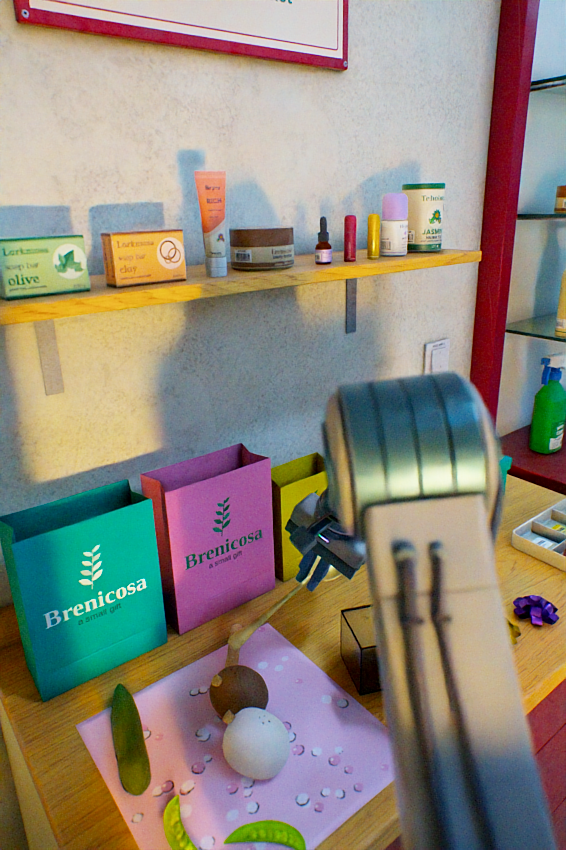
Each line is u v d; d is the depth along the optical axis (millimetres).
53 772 680
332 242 1083
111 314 861
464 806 271
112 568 785
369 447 324
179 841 602
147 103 817
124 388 903
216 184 740
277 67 925
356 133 1054
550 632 873
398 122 1109
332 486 346
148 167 840
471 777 275
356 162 1071
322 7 931
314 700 766
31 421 829
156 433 957
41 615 741
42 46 723
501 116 1245
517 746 278
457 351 1404
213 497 861
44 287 636
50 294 641
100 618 794
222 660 837
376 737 711
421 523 316
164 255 709
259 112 926
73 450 877
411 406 331
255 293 1007
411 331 1283
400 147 1128
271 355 1062
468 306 1387
